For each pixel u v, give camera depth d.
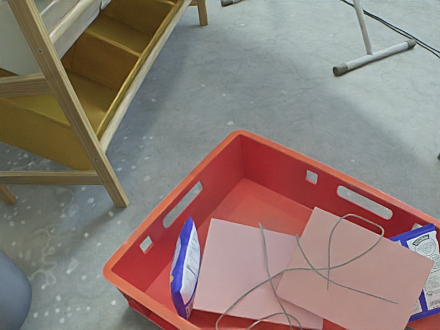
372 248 0.606
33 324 0.621
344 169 0.820
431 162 0.851
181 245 0.572
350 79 0.981
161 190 0.767
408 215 0.627
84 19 0.536
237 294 0.612
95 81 0.741
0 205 0.734
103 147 0.618
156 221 0.591
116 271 0.557
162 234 0.624
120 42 0.812
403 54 1.071
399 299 0.601
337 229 0.612
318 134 0.866
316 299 0.615
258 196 0.767
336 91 0.950
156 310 0.517
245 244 0.639
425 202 0.794
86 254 0.690
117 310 0.644
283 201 0.764
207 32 1.070
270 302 0.625
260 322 0.648
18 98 0.618
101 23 0.793
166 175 0.786
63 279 0.664
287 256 0.656
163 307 0.520
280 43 1.052
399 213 0.635
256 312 0.614
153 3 0.795
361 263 0.608
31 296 0.641
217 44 1.036
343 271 0.611
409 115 0.926
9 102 0.499
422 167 0.841
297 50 1.037
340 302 0.611
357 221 0.711
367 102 0.937
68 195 0.752
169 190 0.768
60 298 0.646
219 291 0.605
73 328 0.624
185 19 1.111
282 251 0.656
